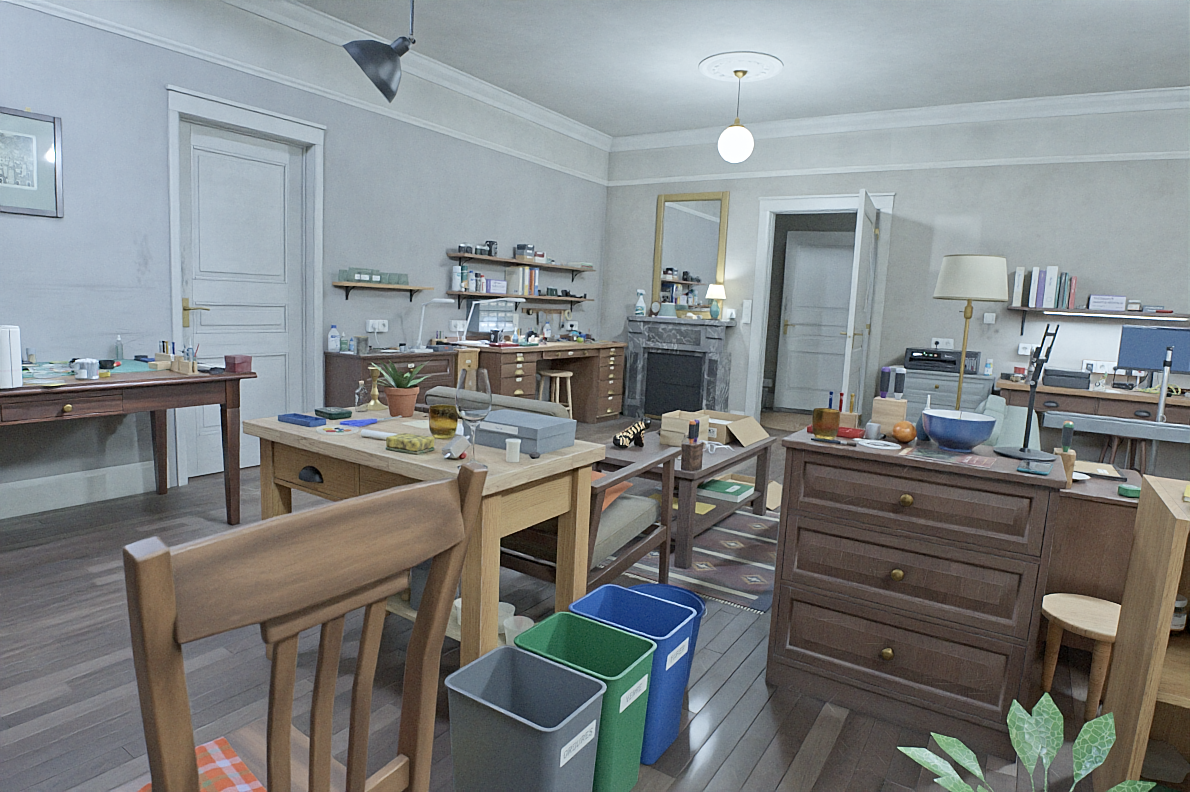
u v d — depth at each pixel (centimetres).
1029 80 467.2
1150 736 163.0
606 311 740.4
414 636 80.8
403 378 208.4
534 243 634.0
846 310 757.2
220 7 372.6
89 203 331.2
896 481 184.3
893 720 189.3
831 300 761.5
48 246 318.6
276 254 432.1
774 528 360.6
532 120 609.3
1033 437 234.8
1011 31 390.1
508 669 154.1
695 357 665.2
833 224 769.7
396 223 496.6
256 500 365.4
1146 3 340.7
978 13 370.4
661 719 167.8
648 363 694.3
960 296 345.8
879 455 184.2
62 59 313.4
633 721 153.7
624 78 518.7
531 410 204.9
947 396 520.6
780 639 205.7
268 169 420.7
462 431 196.3
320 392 456.7
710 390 653.2
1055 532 219.8
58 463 332.3
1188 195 464.8
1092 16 361.5
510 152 590.2
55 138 313.6
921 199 561.7
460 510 77.6
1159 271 478.2
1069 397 458.2
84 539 294.6
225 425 317.1
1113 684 159.7
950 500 176.8
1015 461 180.7
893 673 188.8
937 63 449.2
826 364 770.7
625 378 734.5
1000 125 525.3
